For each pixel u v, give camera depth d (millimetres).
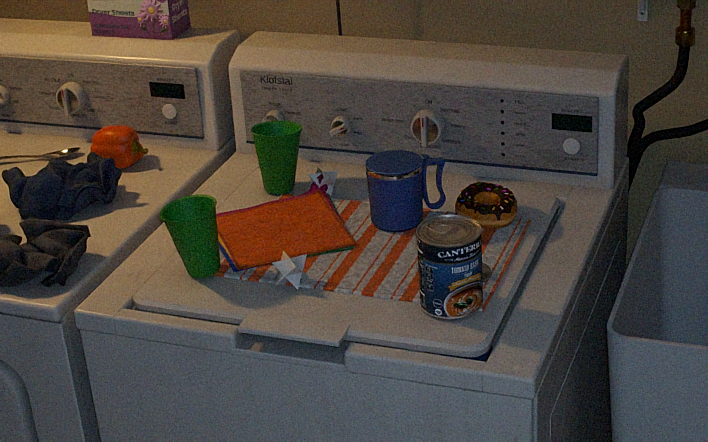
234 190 2245
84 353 1956
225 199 2216
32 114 2510
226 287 1928
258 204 2162
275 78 2281
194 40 2382
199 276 1950
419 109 2208
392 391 1778
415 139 2236
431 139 2197
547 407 1789
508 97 2140
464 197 2041
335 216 2082
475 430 1757
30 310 1951
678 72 2233
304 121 2299
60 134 2510
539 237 2002
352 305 1858
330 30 2499
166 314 1912
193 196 1962
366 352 1770
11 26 2544
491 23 2376
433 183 2188
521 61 2173
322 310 1852
